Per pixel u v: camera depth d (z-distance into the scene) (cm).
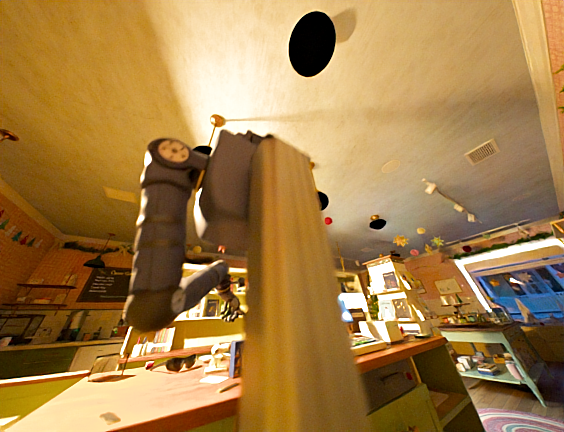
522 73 130.1
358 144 180.7
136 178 205.3
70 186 210.2
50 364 212.3
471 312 420.1
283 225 22.4
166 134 159.5
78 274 304.3
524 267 389.5
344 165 205.5
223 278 59.8
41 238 276.9
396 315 150.9
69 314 274.8
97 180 204.3
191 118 148.3
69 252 312.4
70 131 151.1
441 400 89.8
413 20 103.6
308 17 88.5
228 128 158.1
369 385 66.0
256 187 29.6
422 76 129.8
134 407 39.6
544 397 198.2
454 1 97.3
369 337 95.3
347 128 164.3
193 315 185.8
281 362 14.6
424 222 353.6
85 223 287.1
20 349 204.4
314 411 13.6
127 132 155.5
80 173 193.4
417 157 200.2
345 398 15.6
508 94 143.3
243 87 130.5
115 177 201.9
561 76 119.7
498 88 139.0
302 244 22.7
